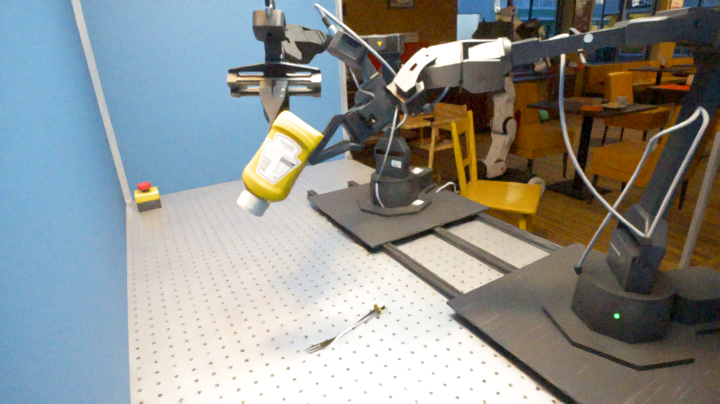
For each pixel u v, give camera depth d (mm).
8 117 327
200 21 1248
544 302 659
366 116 506
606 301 550
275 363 594
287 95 621
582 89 6949
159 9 1182
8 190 289
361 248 924
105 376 435
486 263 825
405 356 596
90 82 1078
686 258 1449
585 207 3053
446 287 725
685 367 510
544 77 5859
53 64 589
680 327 569
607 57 10330
